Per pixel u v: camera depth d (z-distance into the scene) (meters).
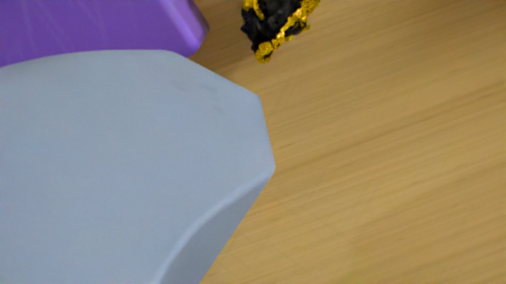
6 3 0.191
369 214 0.270
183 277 0.054
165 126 0.056
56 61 0.056
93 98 0.053
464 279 0.276
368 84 0.259
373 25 0.254
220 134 0.061
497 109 0.261
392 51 0.256
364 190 0.268
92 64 0.060
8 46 0.194
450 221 0.271
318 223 0.270
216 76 0.080
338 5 0.252
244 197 0.054
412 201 0.269
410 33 0.255
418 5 0.252
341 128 0.262
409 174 0.266
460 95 0.260
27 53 0.195
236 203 0.052
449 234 0.272
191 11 0.223
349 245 0.272
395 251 0.273
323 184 0.267
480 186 0.268
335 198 0.268
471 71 0.258
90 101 0.052
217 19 0.253
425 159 0.265
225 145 0.059
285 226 0.270
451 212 0.270
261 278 0.275
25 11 0.192
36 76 0.051
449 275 0.276
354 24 0.254
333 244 0.272
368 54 0.256
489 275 0.276
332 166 0.265
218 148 0.057
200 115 0.063
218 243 0.058
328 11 0.252
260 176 0.057
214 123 0.063
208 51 0.255
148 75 0.066
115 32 0.194
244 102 0.076
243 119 0.070
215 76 0.080
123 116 0.053
